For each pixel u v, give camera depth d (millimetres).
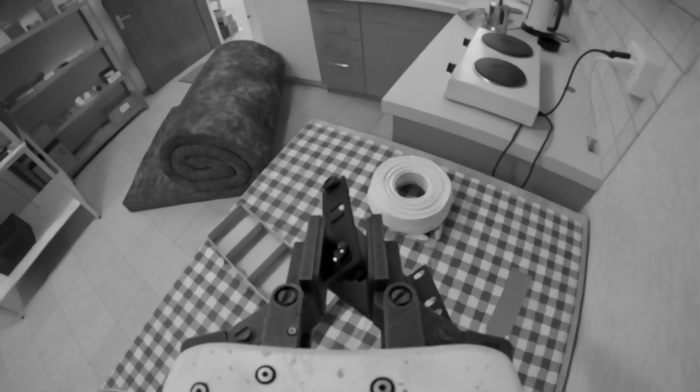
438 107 704
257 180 692
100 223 1788
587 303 429
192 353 67
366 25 1612
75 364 1143
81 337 1247
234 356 67
